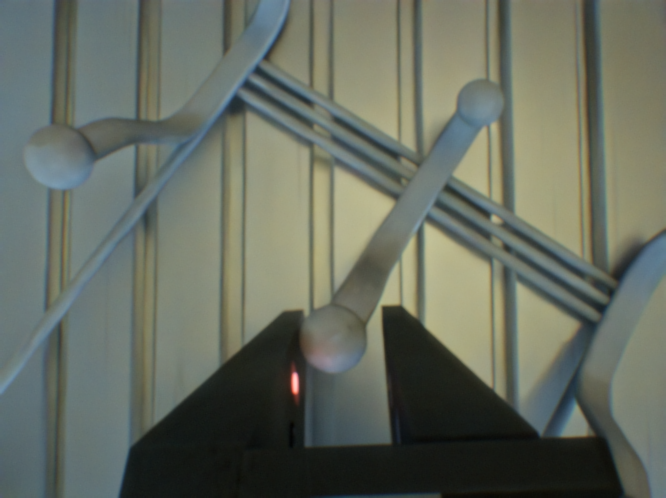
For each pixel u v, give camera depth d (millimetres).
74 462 247
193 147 241
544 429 240
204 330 248
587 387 213
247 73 241
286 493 77
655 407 239
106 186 254
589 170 258
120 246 252
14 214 255
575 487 75
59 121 262
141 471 85
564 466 77
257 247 250
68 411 248
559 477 76
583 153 259
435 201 248
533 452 78
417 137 258
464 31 252
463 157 249
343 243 248
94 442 247
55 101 259
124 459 246
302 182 251
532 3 252
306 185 251
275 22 242
